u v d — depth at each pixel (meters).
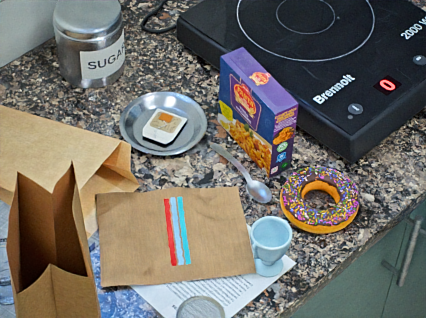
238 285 1.281
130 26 1.606
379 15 1.538
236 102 1.389
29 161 1.362
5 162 1.373
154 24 1.610
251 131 1.386
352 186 1.351
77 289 0.969
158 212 1.349
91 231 1.332
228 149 1.435
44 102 1.491
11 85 1.514
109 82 1.512
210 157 1.425
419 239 1.653
